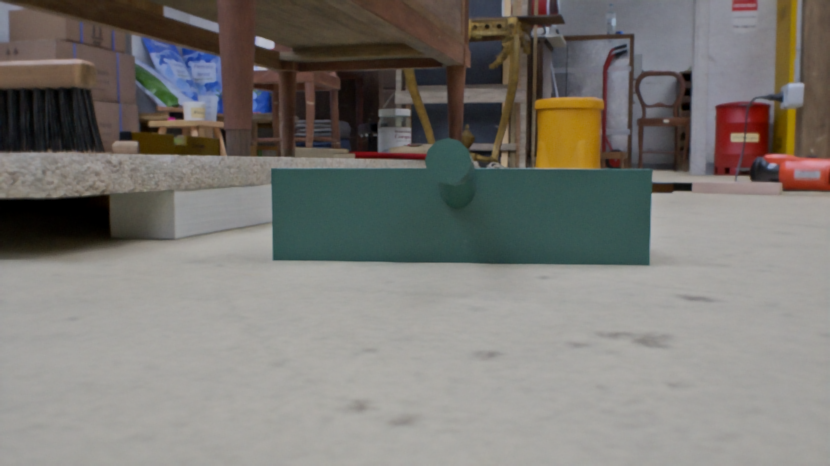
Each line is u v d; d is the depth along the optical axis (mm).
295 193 504
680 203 1270
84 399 208
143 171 593
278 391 217
